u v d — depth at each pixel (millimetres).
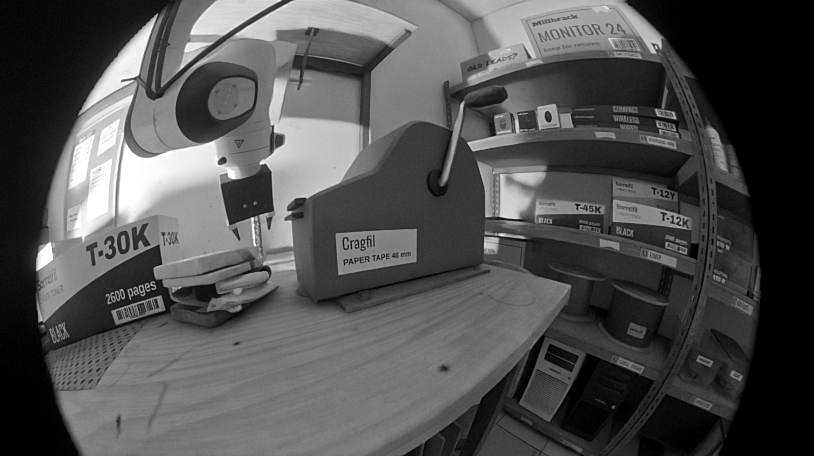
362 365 114
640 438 313
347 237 190
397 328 157
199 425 51
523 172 994
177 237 193
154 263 129
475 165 282
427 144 218
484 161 1026
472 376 102
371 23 277
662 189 270
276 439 60
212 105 83
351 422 75
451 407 88
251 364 104
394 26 296
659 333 445
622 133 260
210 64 51
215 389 76
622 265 637
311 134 559
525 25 291
